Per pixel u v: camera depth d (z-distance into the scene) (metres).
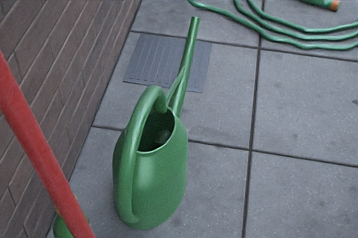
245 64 1.366
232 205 1.039
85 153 1.126
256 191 1.067
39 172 0.447
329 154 1.148
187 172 1.096
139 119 0.803
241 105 1.252
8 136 0.738
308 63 1.380
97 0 1.095
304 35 1.441
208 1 1.580
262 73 1.343
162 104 0.925
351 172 1.113
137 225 0.974
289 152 1.148
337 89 1.307
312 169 1.115
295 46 1.423
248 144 1.162
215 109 1.238
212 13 1.533
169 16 1.515
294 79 1.330
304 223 1.015
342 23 1.518
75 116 1.059
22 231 0.853
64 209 0.489
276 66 1.366
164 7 1.548
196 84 1.294
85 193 1.049
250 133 1.192
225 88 1.294
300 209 1.038
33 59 0.796
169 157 0.901
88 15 1.045
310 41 1.448
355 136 1.191
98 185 1.065
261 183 1.082
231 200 1.048
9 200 0.778
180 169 0.938
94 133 1.169
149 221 0.968
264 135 1.182
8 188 0.774
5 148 0.734
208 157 1.128
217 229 0.998
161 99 0.907
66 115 0.997
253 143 1.164
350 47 1.413
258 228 1.004
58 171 0.458
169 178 0.910
